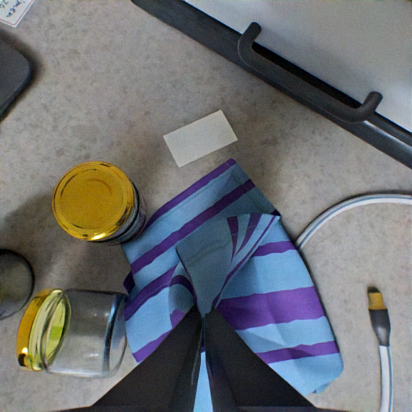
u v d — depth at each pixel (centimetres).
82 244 25.7
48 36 29.9
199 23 26.5
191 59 29.4
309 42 21.0
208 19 25.3
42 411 23.1
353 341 24.2
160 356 8.1
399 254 25.6
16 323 24.4
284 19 21.1
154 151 27.5
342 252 25.6
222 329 9.5
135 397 6.5
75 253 25.6
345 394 23.4
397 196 25.7
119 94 28.6
